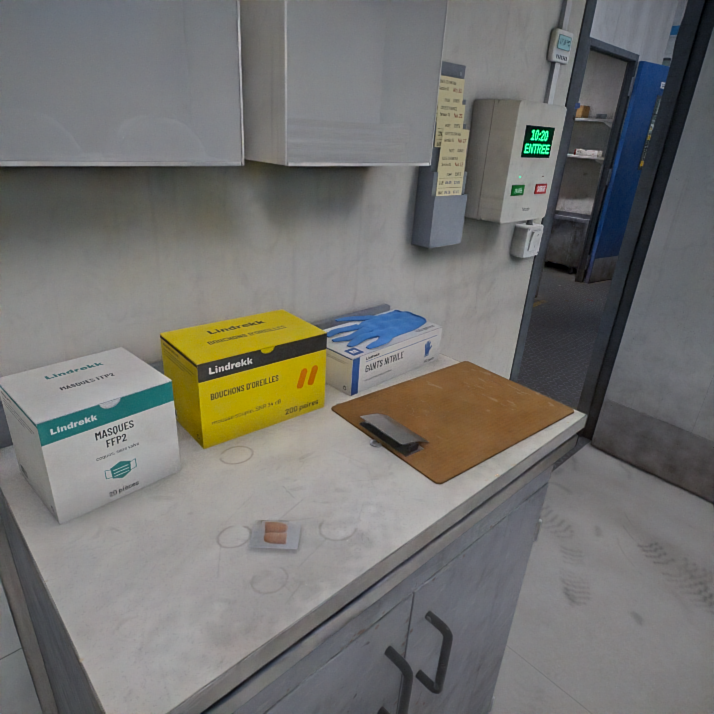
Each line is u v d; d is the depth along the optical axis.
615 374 2.322
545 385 3.090
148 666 0.407
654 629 1.572
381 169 0.962
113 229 0.672
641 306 2.170
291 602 0.469
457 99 1.018
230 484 0.616
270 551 0.524
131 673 0.401
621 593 1.691
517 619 1.576
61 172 0.610
